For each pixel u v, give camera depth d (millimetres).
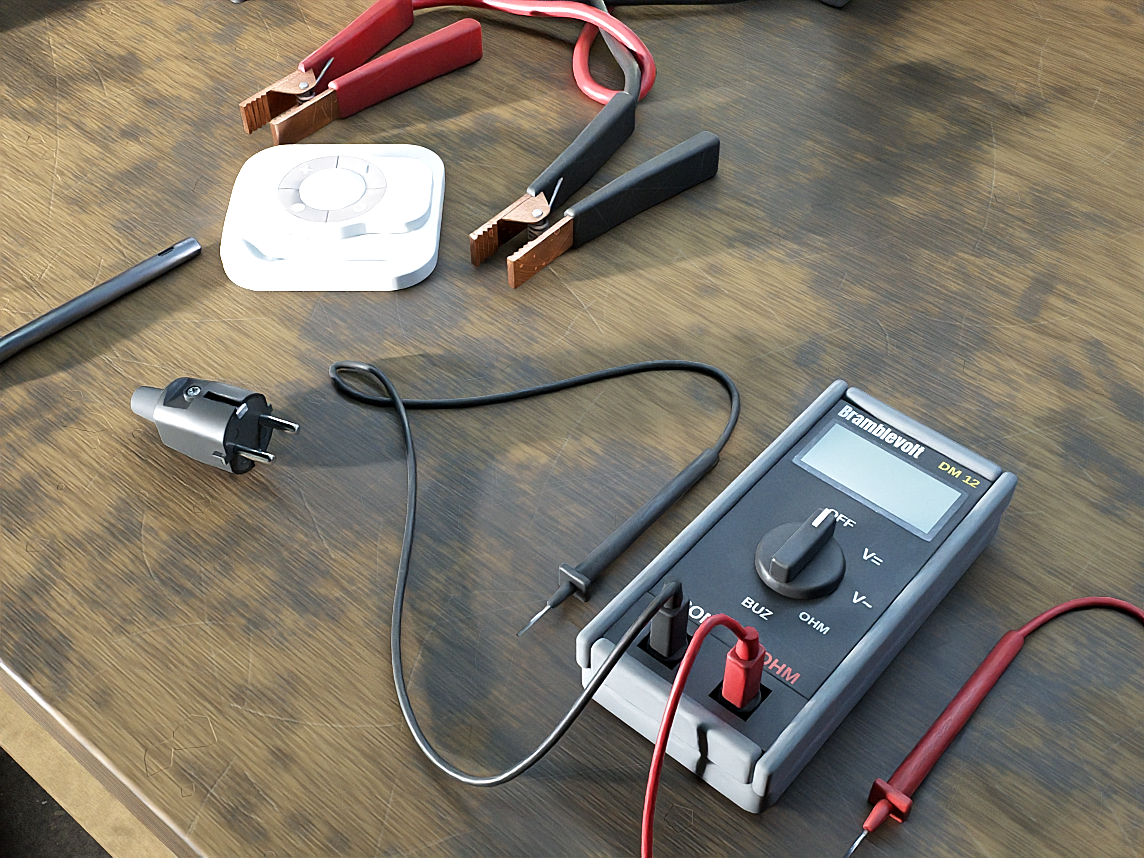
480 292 685
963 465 560
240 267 684
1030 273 691
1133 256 699
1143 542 579
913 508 545
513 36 837
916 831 494
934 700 530
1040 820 497
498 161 755
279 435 622
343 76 768
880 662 520
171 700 532
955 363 650
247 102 757
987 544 568
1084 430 621
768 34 836
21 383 645
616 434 621
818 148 761
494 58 821
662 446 616
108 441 621
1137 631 550
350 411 632
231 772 511
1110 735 519
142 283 686
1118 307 674
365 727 523
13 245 711
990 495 546
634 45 794
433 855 489
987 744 517
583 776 509
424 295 684
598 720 525
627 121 755
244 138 770
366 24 804
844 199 731
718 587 521
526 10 824
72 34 841
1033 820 497
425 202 699
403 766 512
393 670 536
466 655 544
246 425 594
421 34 839
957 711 515
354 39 798
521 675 538
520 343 661
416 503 596
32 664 543
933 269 694
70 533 586
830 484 554
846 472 558
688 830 495
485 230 684
